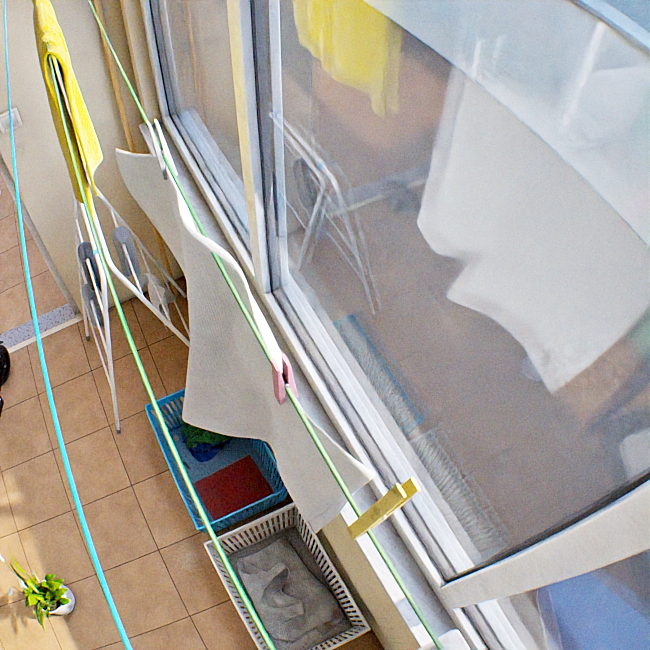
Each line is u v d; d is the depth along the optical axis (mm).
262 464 2163
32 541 1916
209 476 2118
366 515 336
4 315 2549
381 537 1066
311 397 1247
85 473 2110
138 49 1552
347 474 416
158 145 537
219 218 1493
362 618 1600
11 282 2669
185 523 2016
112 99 1750
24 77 1483
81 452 2163
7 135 1610
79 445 2180
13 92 1500
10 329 2502
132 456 2166
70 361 2411
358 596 1702
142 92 1691
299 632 1772
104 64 1622
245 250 1419
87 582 1843
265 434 702
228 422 677
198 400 671
